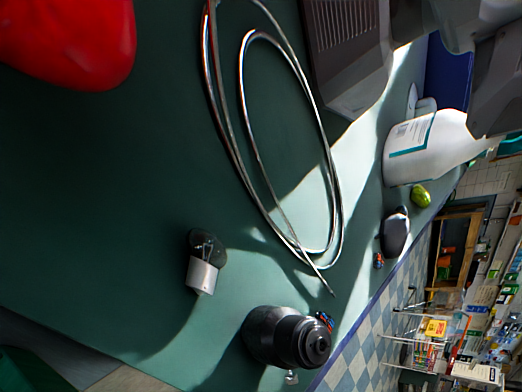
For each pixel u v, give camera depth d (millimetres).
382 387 2794
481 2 123
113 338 106
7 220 75
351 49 154
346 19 145
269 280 182
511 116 166
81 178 86
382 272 429
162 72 98
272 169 160
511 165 2530
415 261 2700
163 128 103
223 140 125
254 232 159
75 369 387
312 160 192
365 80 168
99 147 88
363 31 147
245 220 151
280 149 161
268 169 157
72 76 61
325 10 144
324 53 159
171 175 110
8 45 53
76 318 94
